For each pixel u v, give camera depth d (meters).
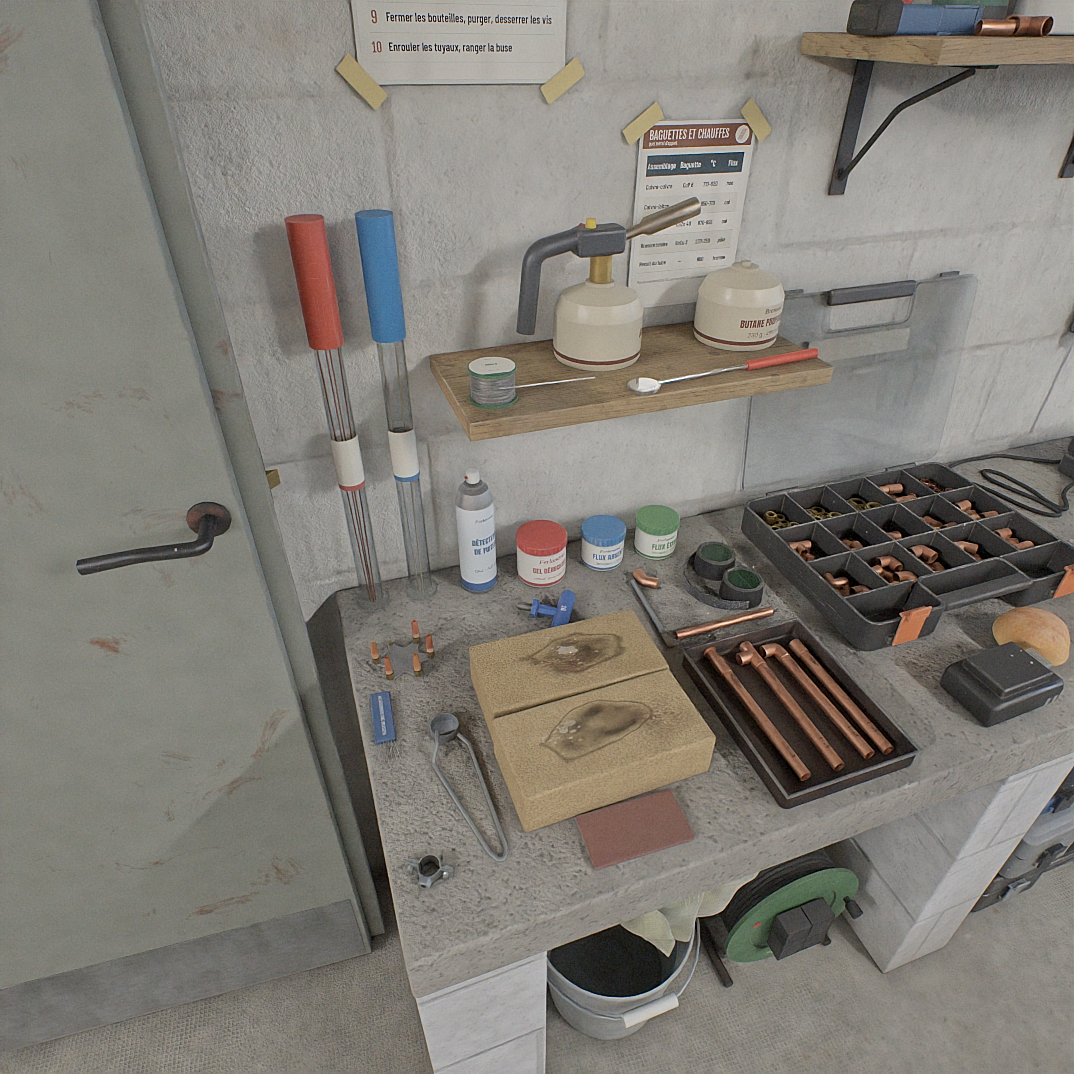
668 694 0.821
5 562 0.733
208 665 0.879
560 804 0.737
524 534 1.047
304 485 0.951
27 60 0.520
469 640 0.975
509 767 0.749
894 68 0.901
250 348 0.826
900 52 0.715
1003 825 1.104
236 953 1.254
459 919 0.676
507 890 0.698
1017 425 1.385
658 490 1.164
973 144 1.000
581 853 0.730
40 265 0.594
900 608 1.025
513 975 0.815
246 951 1.259
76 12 0.512
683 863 0.721
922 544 1.101
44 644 0.800
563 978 1.120
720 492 1.217
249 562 0.811
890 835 1.261
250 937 1.237
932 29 0.738
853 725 0.858
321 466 0.944
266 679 0.917
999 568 1.042
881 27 0.713
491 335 0.920
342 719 1.217
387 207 0.795
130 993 1.237
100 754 0.913
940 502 1.172
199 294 0.667
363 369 0.887
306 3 0.671
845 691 0.899
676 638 0.979
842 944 1.405
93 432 0.683
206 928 1.190
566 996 1.193
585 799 0.749
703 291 0.909
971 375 1.263
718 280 0.895
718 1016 1.304
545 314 0.930
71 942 1.115
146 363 0.661
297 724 0.977
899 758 0.788
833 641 0.976
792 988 1.342
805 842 0.782
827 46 0.801
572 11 0.748
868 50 0.750
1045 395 1.363
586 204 0.866
